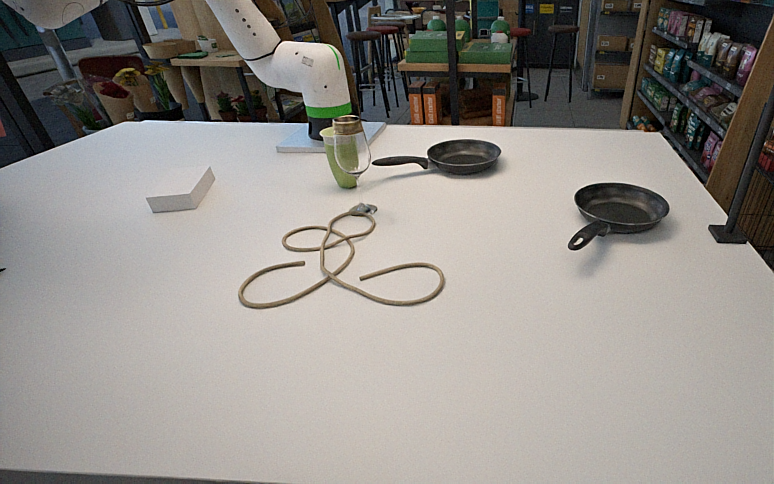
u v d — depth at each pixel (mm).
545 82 6012
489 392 573
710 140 2379
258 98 2638
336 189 1087
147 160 1243
